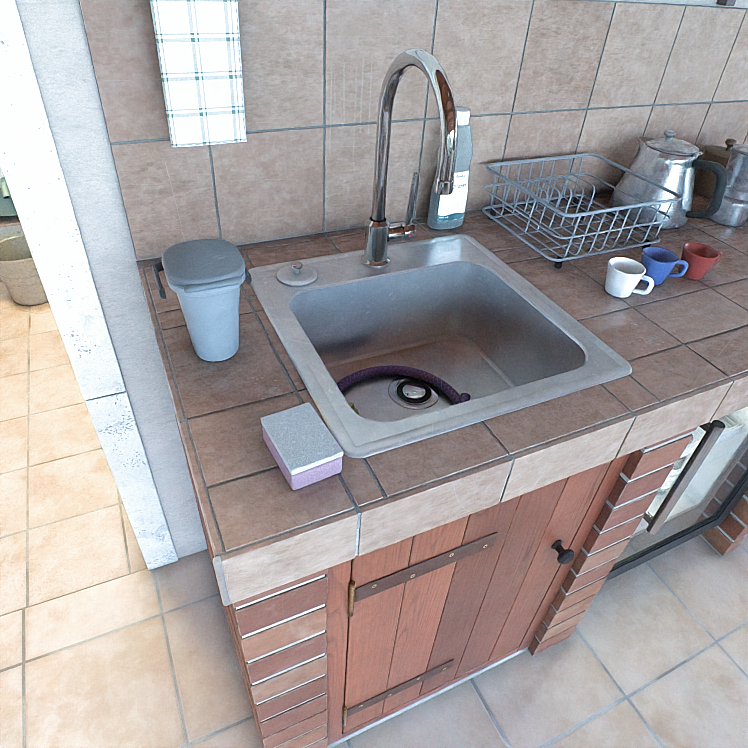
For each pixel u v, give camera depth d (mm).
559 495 890
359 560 741
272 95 897
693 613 1477
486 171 1168
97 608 1394
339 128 977
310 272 952
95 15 736
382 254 982
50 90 772
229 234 1010
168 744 1174
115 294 995
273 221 1031
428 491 622
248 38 832
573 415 727
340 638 864
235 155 929
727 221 1241
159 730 1193
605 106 1197
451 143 702
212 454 640
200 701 1244
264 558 565
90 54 761
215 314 710
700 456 989
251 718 1224
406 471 638
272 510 586
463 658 1192
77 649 1313
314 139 971
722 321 930
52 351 2166
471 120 1079
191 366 758
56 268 915
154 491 1317
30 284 2323
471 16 955
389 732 1220
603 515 1010
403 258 1025
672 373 810
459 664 1209
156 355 1107
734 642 1419
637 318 920
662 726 1256
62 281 932
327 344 1004
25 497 1636
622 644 1402
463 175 1074
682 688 1324
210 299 692
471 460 656
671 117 1299
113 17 746
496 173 1086
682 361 834
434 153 1089
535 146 1182
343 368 1026
